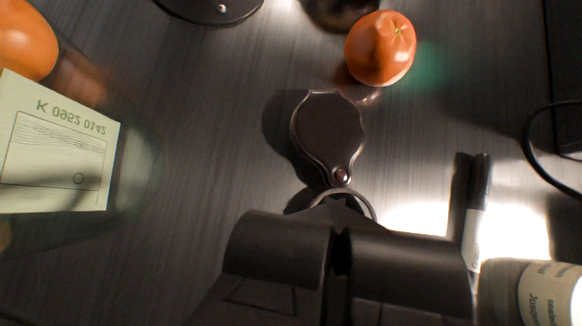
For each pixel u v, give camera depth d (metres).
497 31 0.282
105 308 0.159
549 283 0.205
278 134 0.205
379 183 0.215
